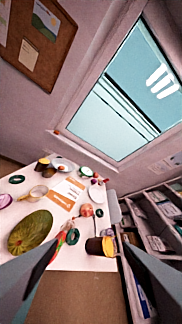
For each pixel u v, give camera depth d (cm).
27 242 21.8
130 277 76.8
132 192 142.4
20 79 57.2
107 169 109.5
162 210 96.3
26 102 65.8
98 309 58.7
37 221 25.1
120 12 45.1
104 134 90.4
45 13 40.2
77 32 43.7
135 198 155.4
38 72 53.7
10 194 34.4
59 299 53.2
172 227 77.2
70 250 31.3
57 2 38.0
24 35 44.8
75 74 54.1
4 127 80.6
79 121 83.3
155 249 79.1
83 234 38.3
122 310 64.7
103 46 52.7
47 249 5.1
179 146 81.9
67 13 39.6
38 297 49.9
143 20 46.0
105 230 41.9
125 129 85.6
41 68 52.4
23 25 42.8
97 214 50.8
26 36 44.9
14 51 48.6
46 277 56.9
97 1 38.1
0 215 28.1
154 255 72.8
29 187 41.3
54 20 41.2
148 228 105.8
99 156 110.2
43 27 42.7
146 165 100.7
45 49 47.4
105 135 91.1
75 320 50.8
